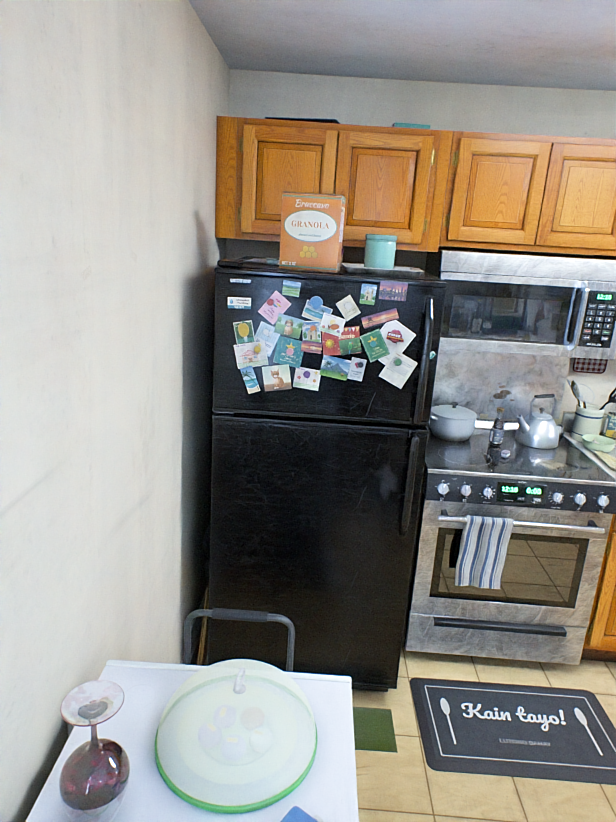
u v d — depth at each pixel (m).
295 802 1.043
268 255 2.808
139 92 1.428
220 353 2.007
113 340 1.356
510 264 2.414
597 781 2.140
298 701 1.254
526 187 2.397
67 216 1.076
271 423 2.075
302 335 1.982
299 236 2.021
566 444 2.812
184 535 2.301
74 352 1.145
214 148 2.372
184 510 2.268
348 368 2.007
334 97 2.612
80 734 1.150
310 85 2.602
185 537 2.323
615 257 2.566
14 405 0.933
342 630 2.300
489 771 2.142
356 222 2.452
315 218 1.997
